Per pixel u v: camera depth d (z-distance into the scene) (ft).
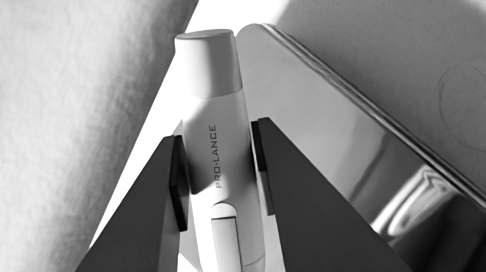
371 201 1.275
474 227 1.184
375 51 1.446
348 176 1.297
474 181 1.346
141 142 1.744
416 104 1.403
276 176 0.517
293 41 1.407
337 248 0.413
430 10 1.390
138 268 0.433
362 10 1.460
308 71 1.338
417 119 1.402
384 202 1.263
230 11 1.615
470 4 1.352
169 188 0.540
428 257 1.223
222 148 0.575
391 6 1.429
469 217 1.189
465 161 1.355
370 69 1.451
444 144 1.375
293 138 1.352
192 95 0.569
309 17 1.519
